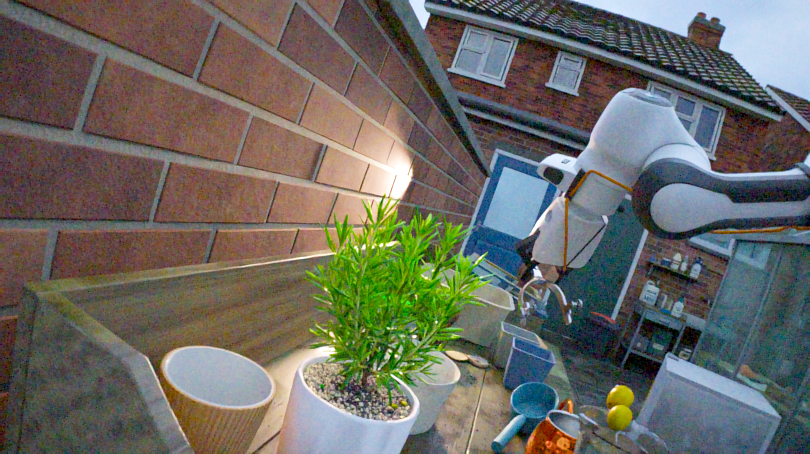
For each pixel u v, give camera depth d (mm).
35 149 282
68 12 269
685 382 1546
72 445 247
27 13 243
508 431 638
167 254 468
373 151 967
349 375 406
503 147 6144
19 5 236
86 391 242
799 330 5026
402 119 1070
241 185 559
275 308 629
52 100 283
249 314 562
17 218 284
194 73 419
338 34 654
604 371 4704
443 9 9441
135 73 349
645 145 552
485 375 932
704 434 1471
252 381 411
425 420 598
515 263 6071
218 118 473
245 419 340
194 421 324
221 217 542
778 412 1770
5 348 298
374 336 413
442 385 585
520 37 9328
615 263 5731
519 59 9326
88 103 317
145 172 400
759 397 1586
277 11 497
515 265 6070
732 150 8159
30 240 301
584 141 5646
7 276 288
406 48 933
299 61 582
